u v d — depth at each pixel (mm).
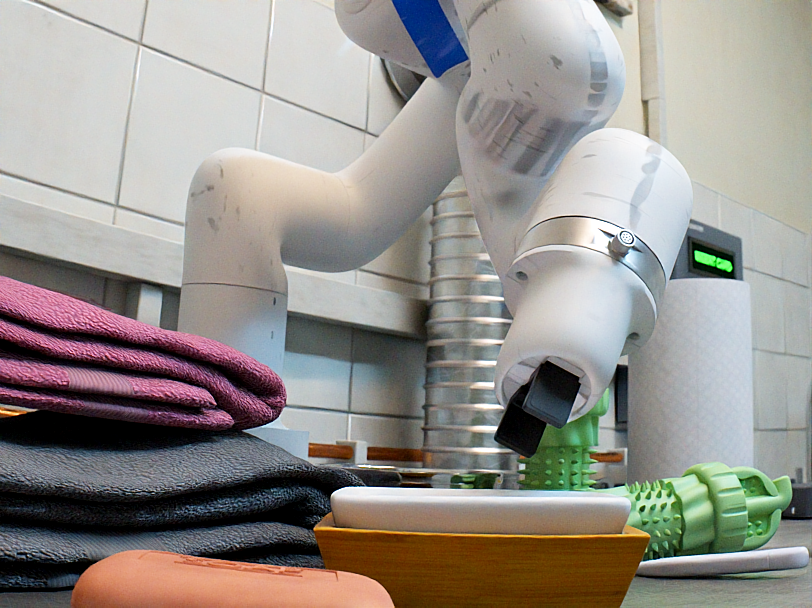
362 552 338
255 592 247
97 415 396
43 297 405
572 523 349
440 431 972
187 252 728
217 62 995
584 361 426
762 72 2164
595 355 428
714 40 1990
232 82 1007
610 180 505
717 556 459
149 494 369
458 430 963
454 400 979
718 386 902
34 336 381
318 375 993
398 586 336
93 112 868
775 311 1929
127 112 899
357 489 422
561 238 477
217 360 458
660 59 1698
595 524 349
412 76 1198
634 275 465
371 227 797
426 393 1012
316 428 972
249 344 690
